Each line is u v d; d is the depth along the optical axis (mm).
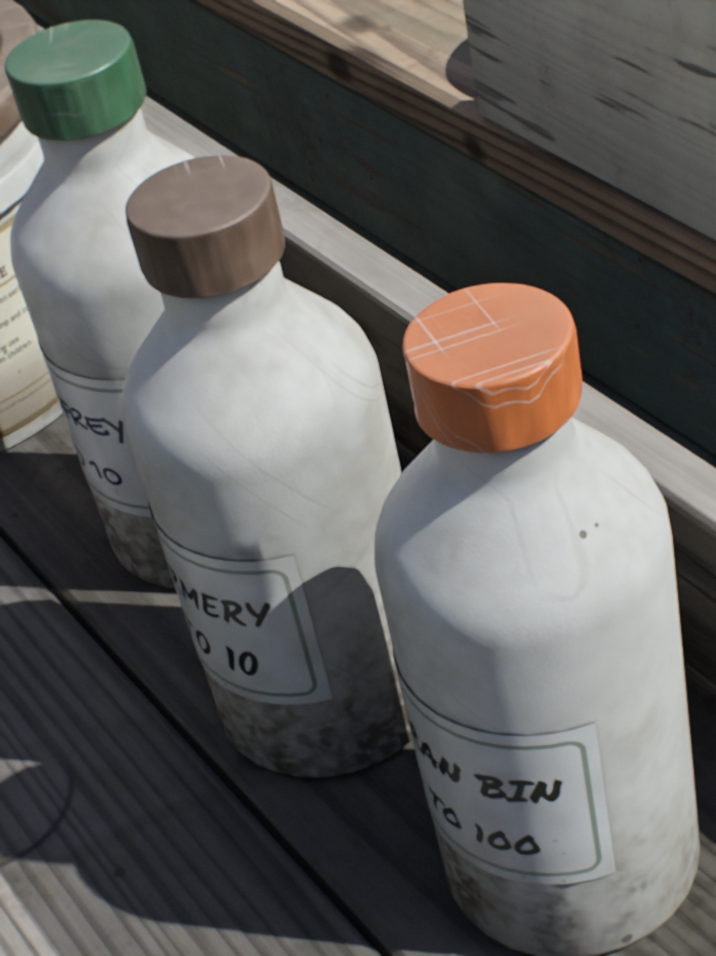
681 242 765
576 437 428
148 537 628
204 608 531
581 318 877
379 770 568
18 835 573
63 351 583
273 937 529
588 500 424
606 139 773
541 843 471
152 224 466
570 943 499
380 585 448
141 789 579
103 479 618
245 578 512
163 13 1111
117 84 541
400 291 634
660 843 486
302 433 486
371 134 963
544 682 433
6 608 653
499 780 458
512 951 512
